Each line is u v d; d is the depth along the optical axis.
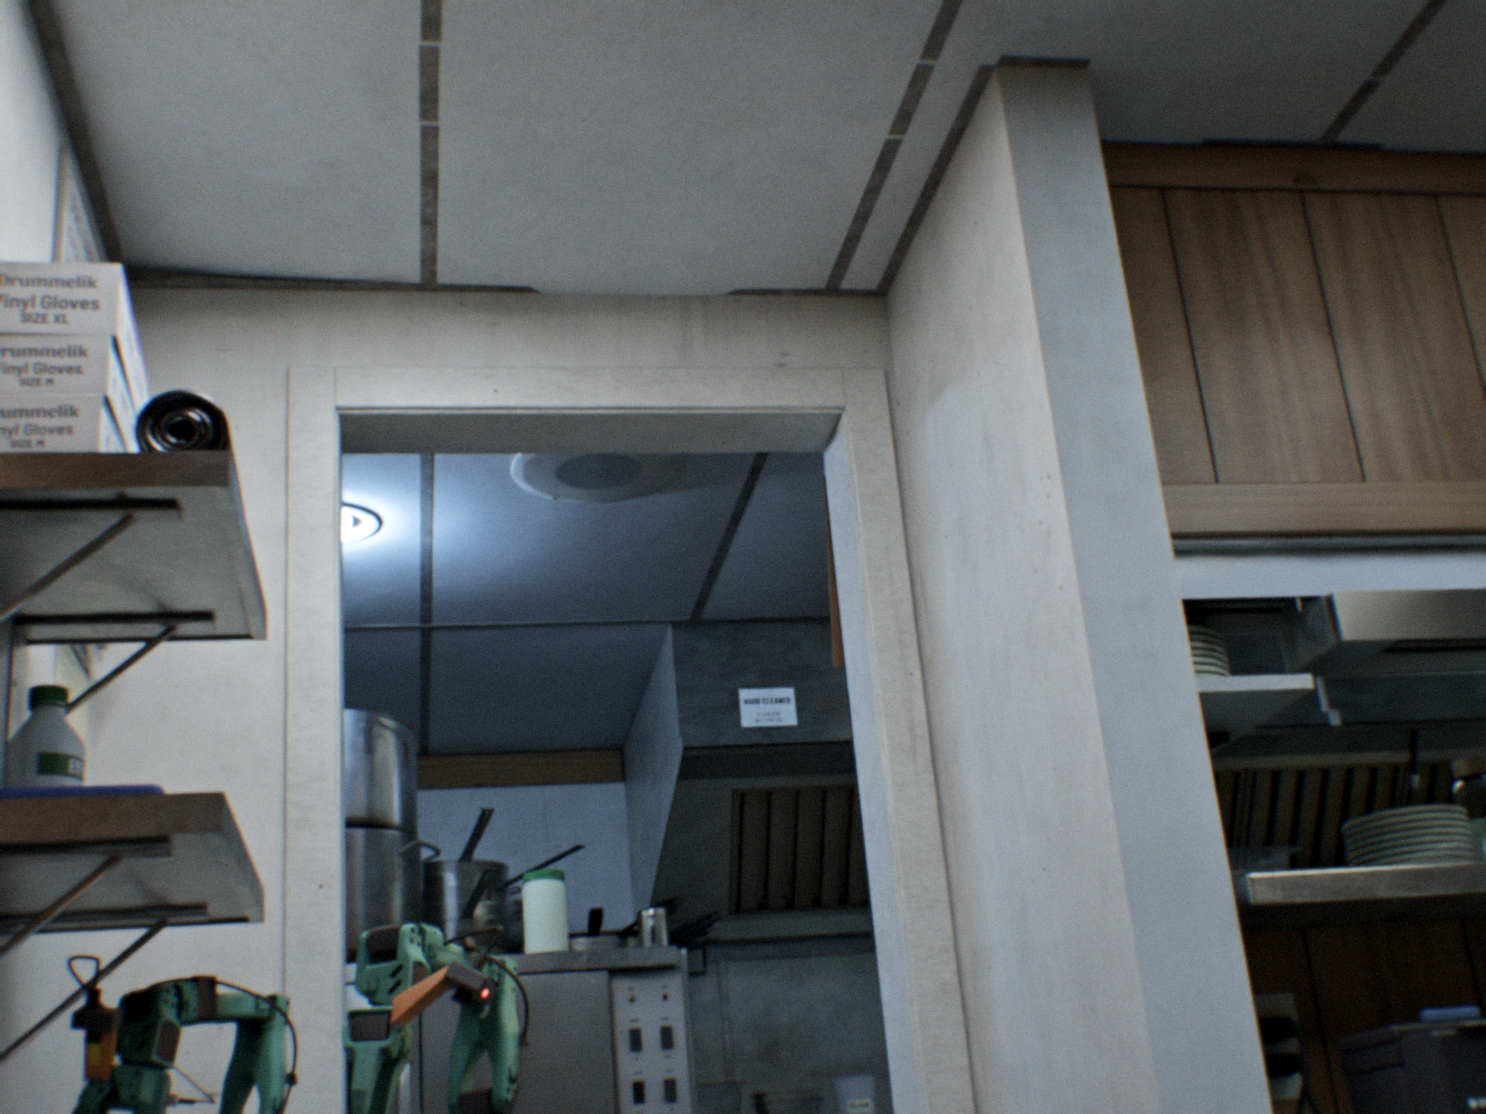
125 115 2.231
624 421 2.661
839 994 4.999
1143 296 2.355
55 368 1.608
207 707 2.375
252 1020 1.765
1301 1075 1.920
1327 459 2.313
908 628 2.575
